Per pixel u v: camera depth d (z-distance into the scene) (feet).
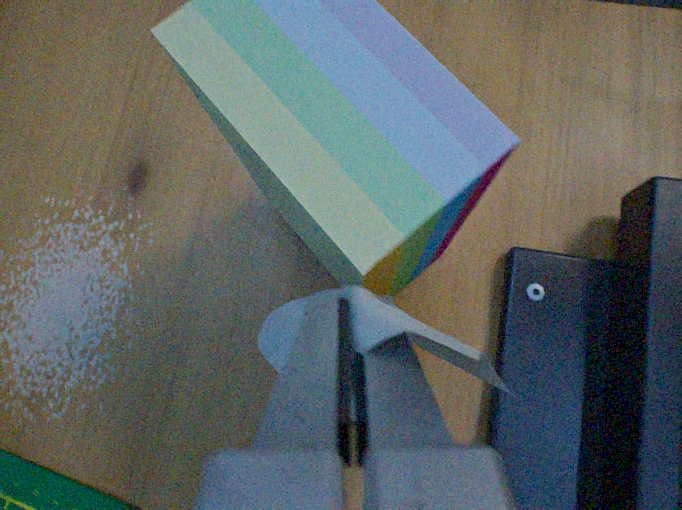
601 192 0.709
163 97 0.787
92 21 0.827
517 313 0.647
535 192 0.715
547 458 0.607
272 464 0.191
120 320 0.711
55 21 0.831
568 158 0.723
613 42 0.759
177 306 0.711
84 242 0.741
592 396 0.619
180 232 0.735
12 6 0.843
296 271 0.711
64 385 0.696
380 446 0.201
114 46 0.813
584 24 0.769
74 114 0.790
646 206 0.592
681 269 0.563
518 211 0.710
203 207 0.742
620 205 0.664
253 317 0.700
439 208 0.317
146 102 0.787
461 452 0.193
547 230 0.702
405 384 0.241
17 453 0.679
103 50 0.813
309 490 0.181
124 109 0.786
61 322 0.714
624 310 0.605
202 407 0.677
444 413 0.656
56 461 0.674
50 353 0.707
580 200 0.708
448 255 0.703
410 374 0.247
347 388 0.251
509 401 0.624
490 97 0.752
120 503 0.646
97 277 0.726
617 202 0.704
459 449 0.194
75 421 0.684
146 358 0.697
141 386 0.689
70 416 0.686
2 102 0.803
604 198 0.707
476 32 0.778
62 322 0.714
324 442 0.210
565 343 0.635
